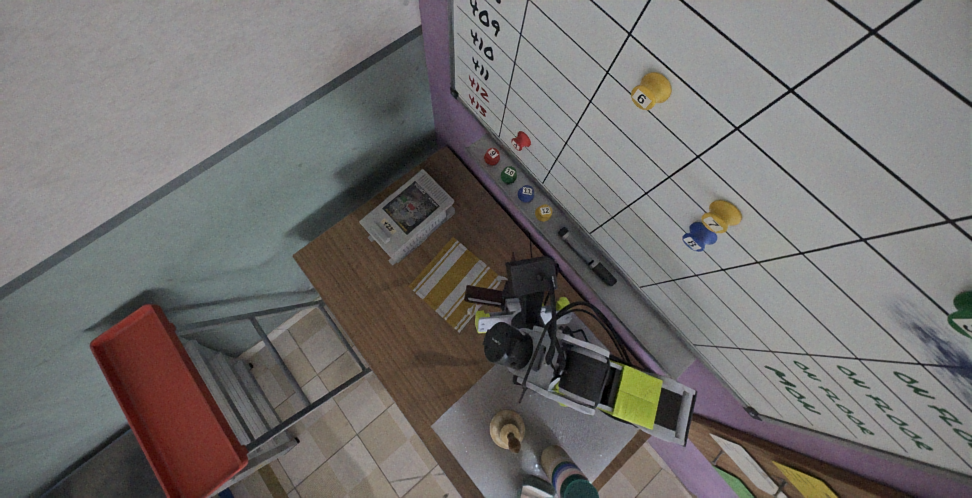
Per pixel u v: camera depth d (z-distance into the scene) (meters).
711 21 0.278
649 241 0.534
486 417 0.875
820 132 0.266
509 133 0.681
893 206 0.259
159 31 0.441
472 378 0.898
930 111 0.214
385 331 0.925
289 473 1.521
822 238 0.317
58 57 0.398
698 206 0.411
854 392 0.399
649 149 0.416
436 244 0.991
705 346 0.596
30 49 0.378
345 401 1.601
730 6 0.262
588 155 0.521
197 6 0.447
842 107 0.246
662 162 0.413
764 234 0.363
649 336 0.646
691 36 0.297
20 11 0.353
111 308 0.777
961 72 0.195
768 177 0.321
